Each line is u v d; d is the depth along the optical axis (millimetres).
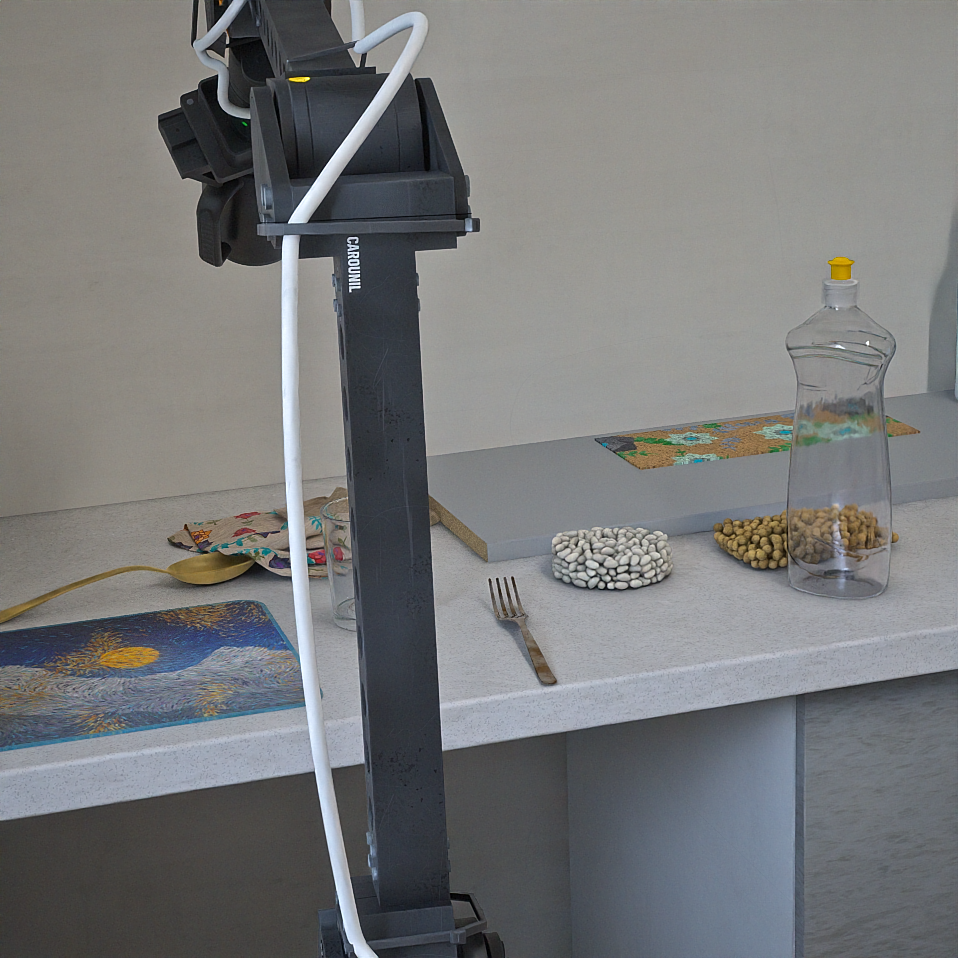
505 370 2233
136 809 2235
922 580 1832
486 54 2142
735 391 2318
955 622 1732
